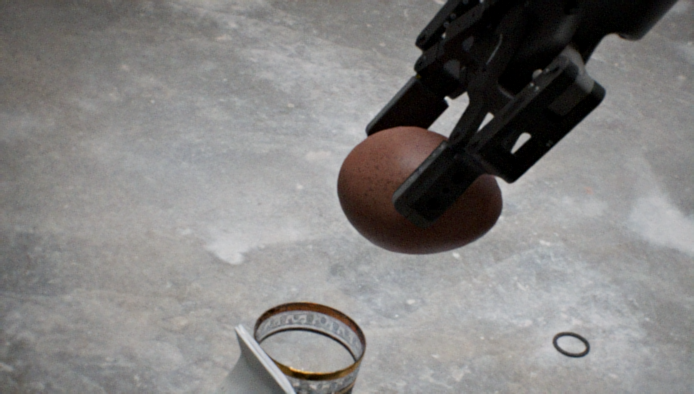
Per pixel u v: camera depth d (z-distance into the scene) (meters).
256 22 1.729
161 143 1.524
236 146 1.541
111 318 1.319
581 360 1.375
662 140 1.676
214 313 1.345
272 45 1.697
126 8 1.707
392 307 1.389
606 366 1.375
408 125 0.849
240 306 1.357
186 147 1.526
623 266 1.491
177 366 1.287
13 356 1.265
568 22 0.762
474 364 1.348
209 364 1.295
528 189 1.565
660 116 1.713
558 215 1.539
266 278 1.392
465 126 0.774
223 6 1.744
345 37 1.735
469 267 1.452
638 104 1.725
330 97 1.636
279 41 1.706
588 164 1.617
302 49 1.701
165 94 1.591
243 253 1.414
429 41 0.852
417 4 1.818
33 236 1.385
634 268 1.492
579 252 1.497
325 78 1.663
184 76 1.622
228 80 1.630
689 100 1.750
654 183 1.610
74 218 1.414
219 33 1.699
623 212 1.561
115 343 1.296
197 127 1.555
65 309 1.318
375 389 1.304
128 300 1.340
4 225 1.390
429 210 0.785
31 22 1.655
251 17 1.735
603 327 1.416
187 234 1.422
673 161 1.648
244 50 1.680
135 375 1.271
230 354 1.308
